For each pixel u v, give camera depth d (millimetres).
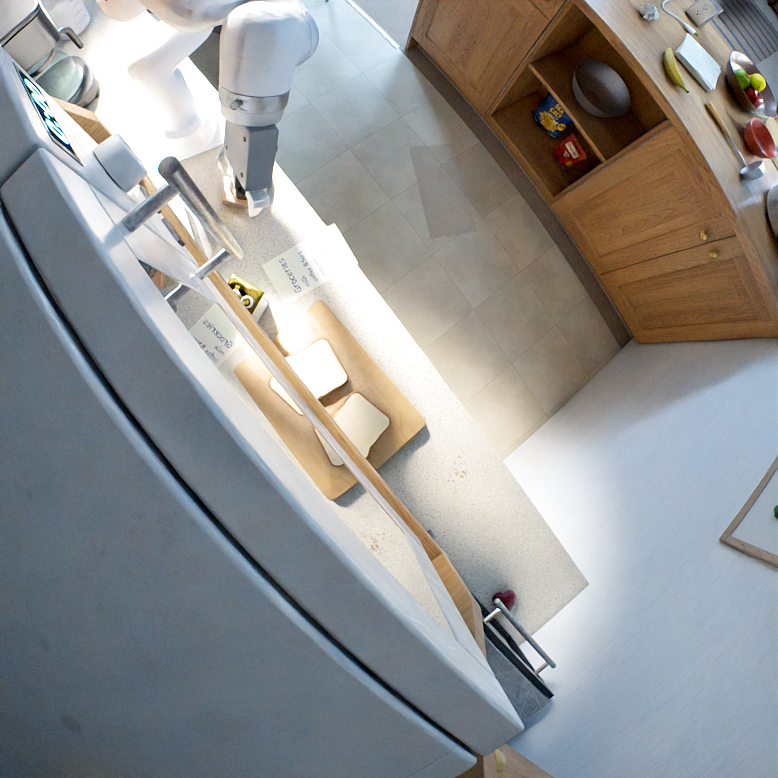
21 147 118
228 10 299
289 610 147
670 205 1158
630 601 805
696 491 914
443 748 162
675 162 1029
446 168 1727
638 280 1546
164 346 136
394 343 822
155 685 139
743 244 964
